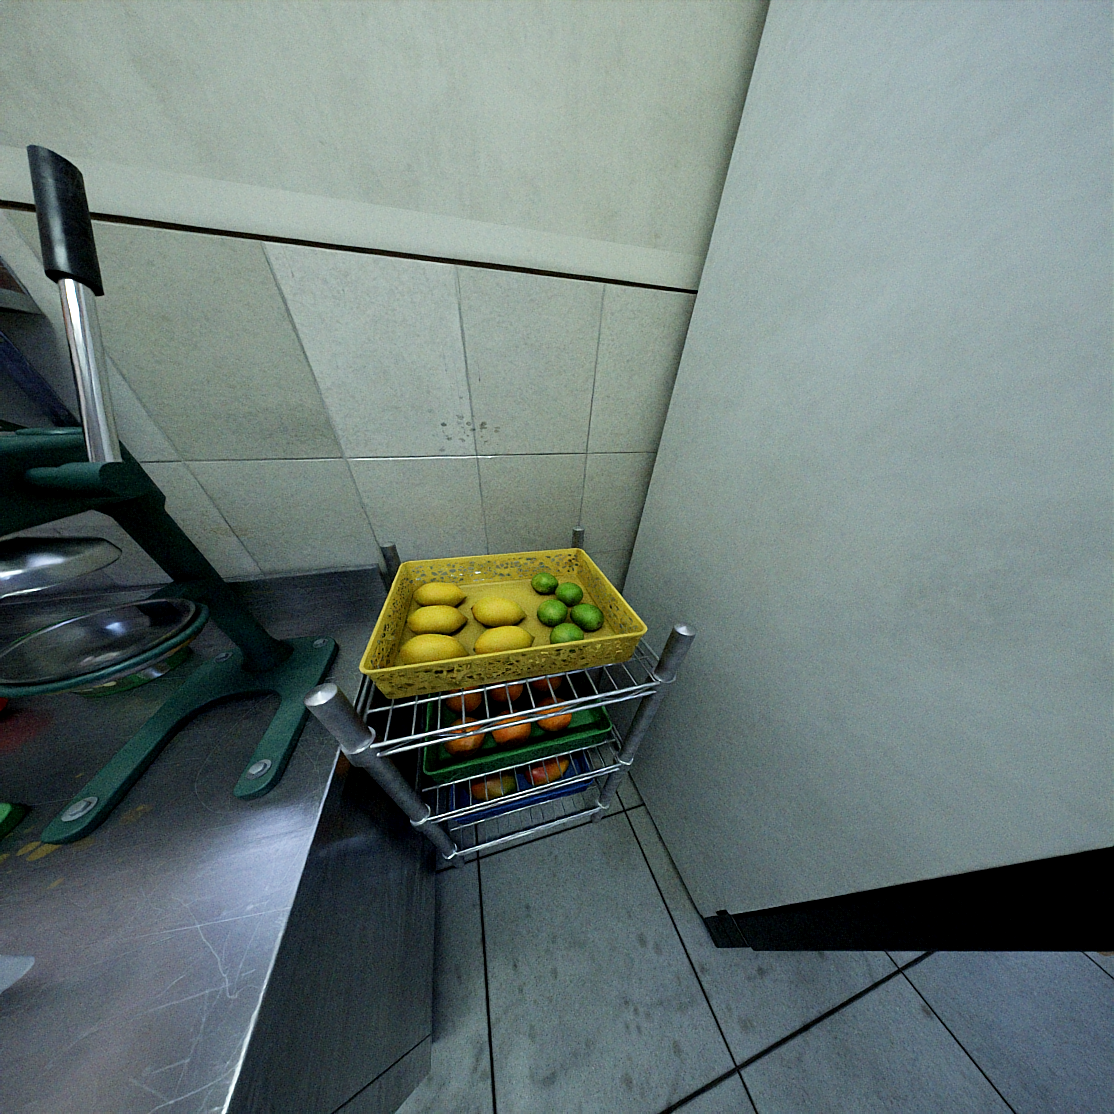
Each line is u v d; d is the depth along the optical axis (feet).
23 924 0.743
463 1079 1.684
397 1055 1.200
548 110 1.072
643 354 1.625
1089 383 0.580
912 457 0.819
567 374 1.591
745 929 1.741
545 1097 1.643
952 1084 1.692
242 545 1.706
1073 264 0.577
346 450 1.549
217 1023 0.629
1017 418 0.659
